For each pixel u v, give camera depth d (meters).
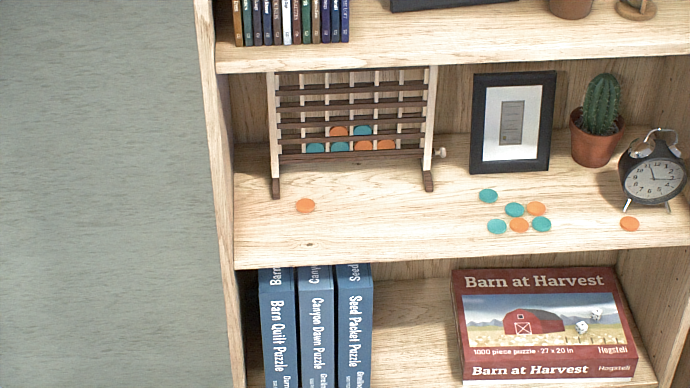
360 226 1.594
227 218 1.471
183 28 1.638
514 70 1.700
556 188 1.664
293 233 1.581
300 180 1.676
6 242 1.900
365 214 1.614
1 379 2.143
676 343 1.732
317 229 1.588
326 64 1.322
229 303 1.583
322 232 1.583
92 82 1.690
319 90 1.561
